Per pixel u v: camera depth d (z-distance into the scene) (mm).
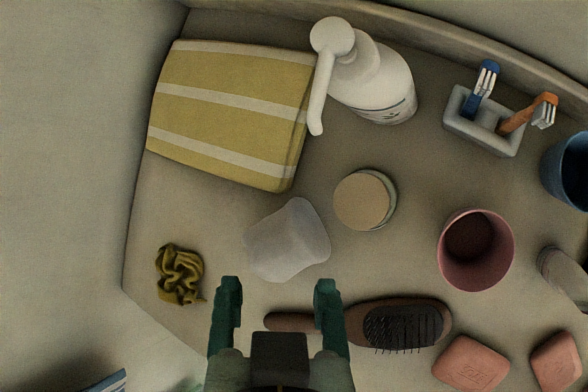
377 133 358
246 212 425
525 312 301
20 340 325
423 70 333
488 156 314
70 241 409
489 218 299
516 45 229
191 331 480
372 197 310
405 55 339
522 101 293
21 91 257
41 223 348
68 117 342
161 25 419
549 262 256
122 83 405
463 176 326
